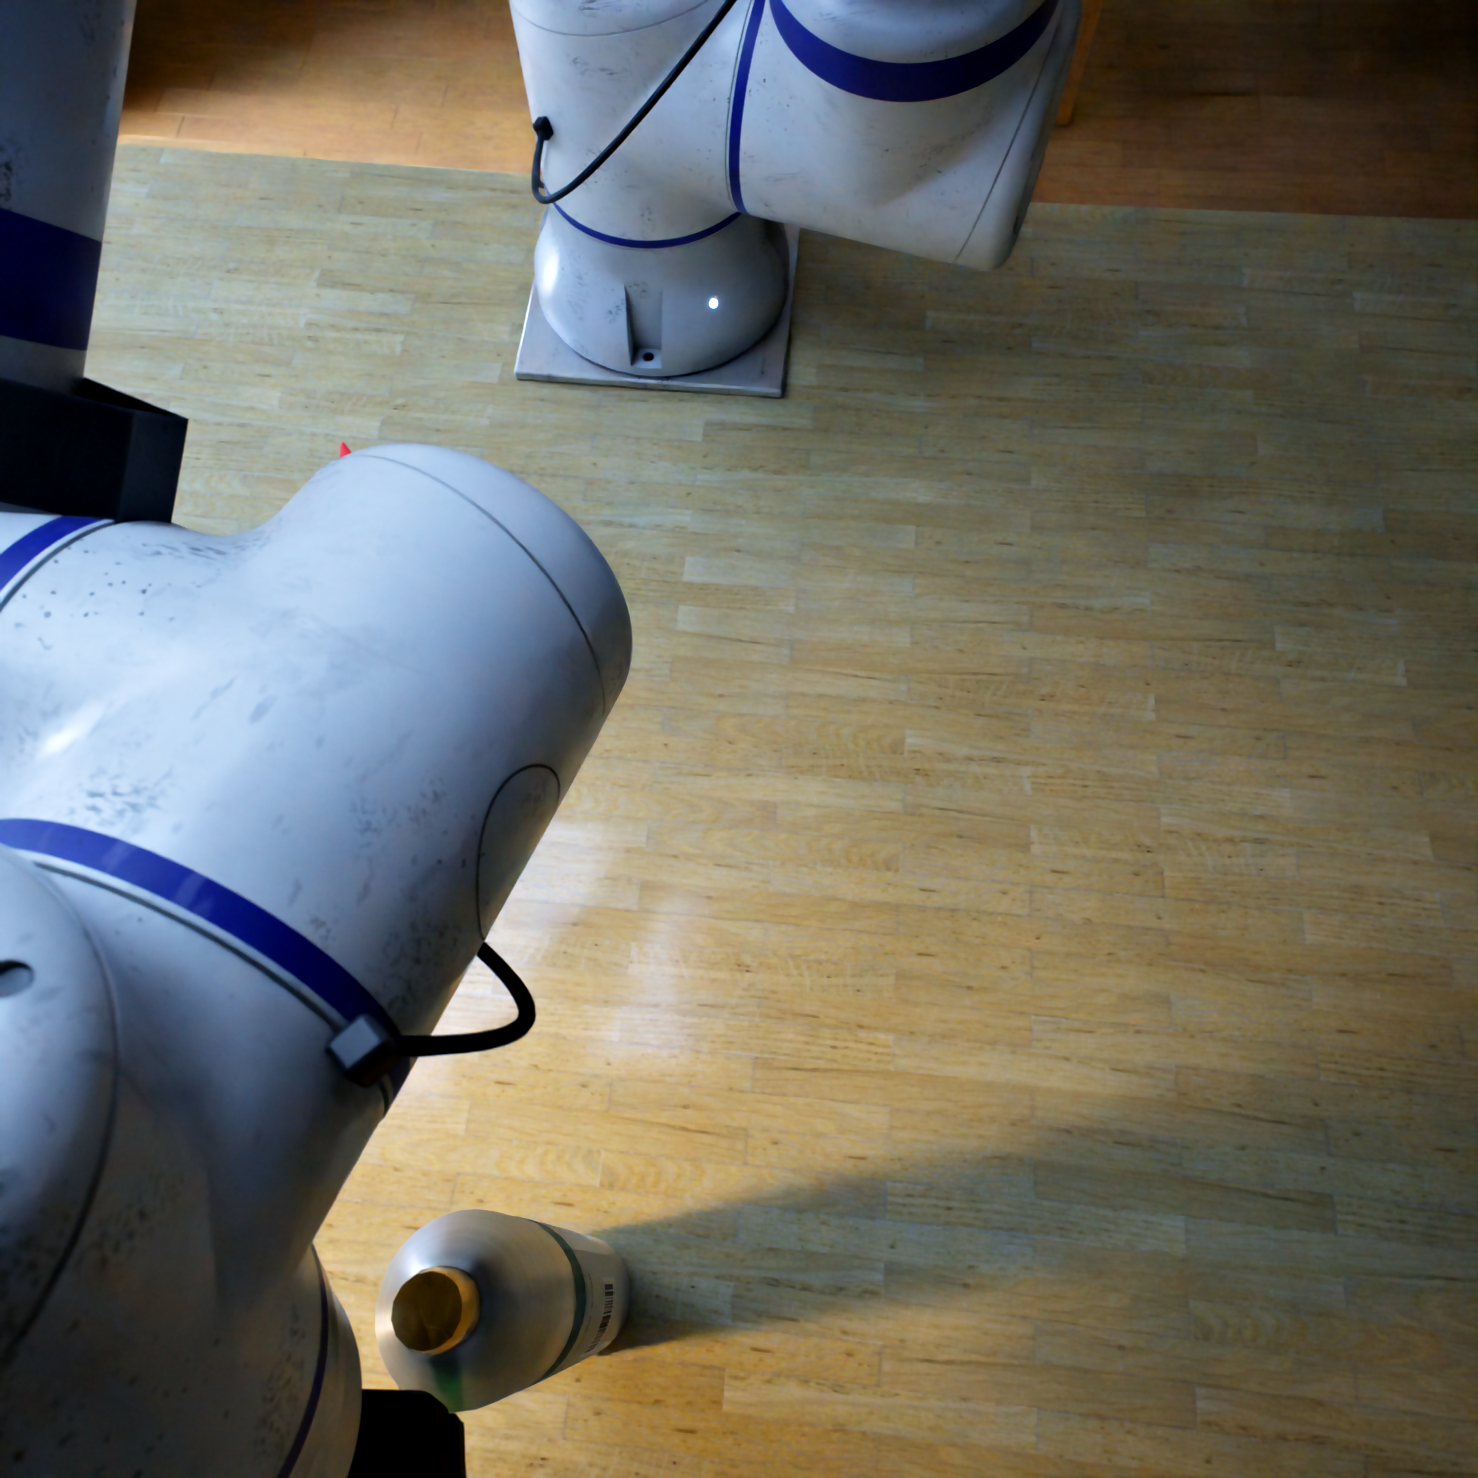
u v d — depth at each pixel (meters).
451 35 2.462
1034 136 0.690
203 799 0.227
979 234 0.732
